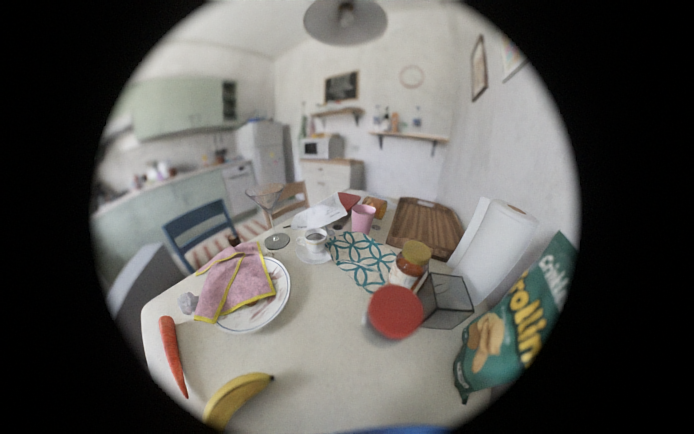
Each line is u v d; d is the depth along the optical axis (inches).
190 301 6.48
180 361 2.99
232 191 64.90
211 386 2.80
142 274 15.55
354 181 64.71
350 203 20.58
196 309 6.30
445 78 32.03
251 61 55.83
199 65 33.16
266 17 26.69
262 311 8.20
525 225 4.02
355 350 6.42
